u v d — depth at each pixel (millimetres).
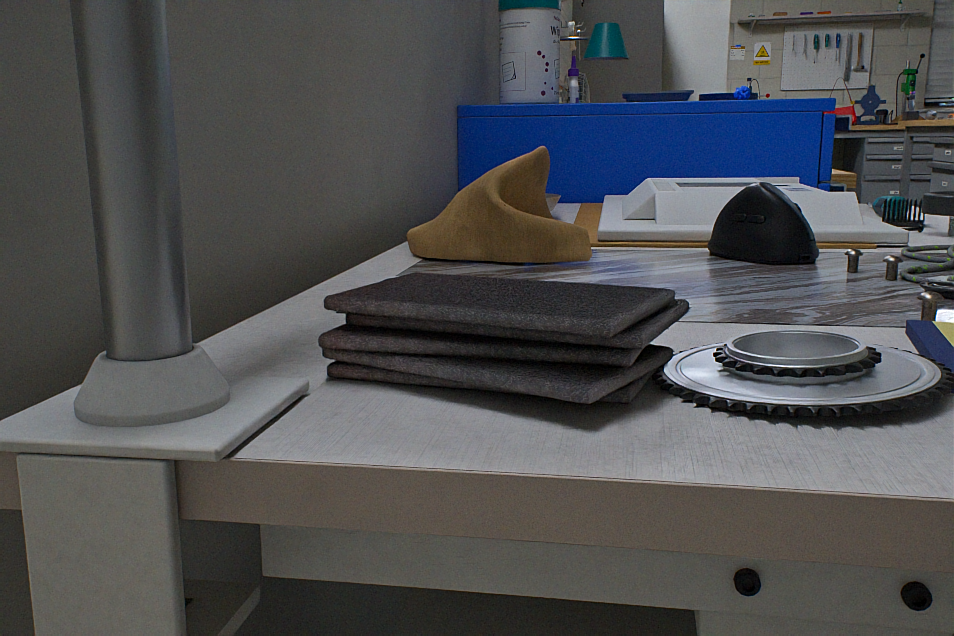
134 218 340
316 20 830
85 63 331
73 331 480
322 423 366
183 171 591
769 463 318
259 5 705
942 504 287
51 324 462
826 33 6616
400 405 389
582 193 1482
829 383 384
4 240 427
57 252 465
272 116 734
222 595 398
